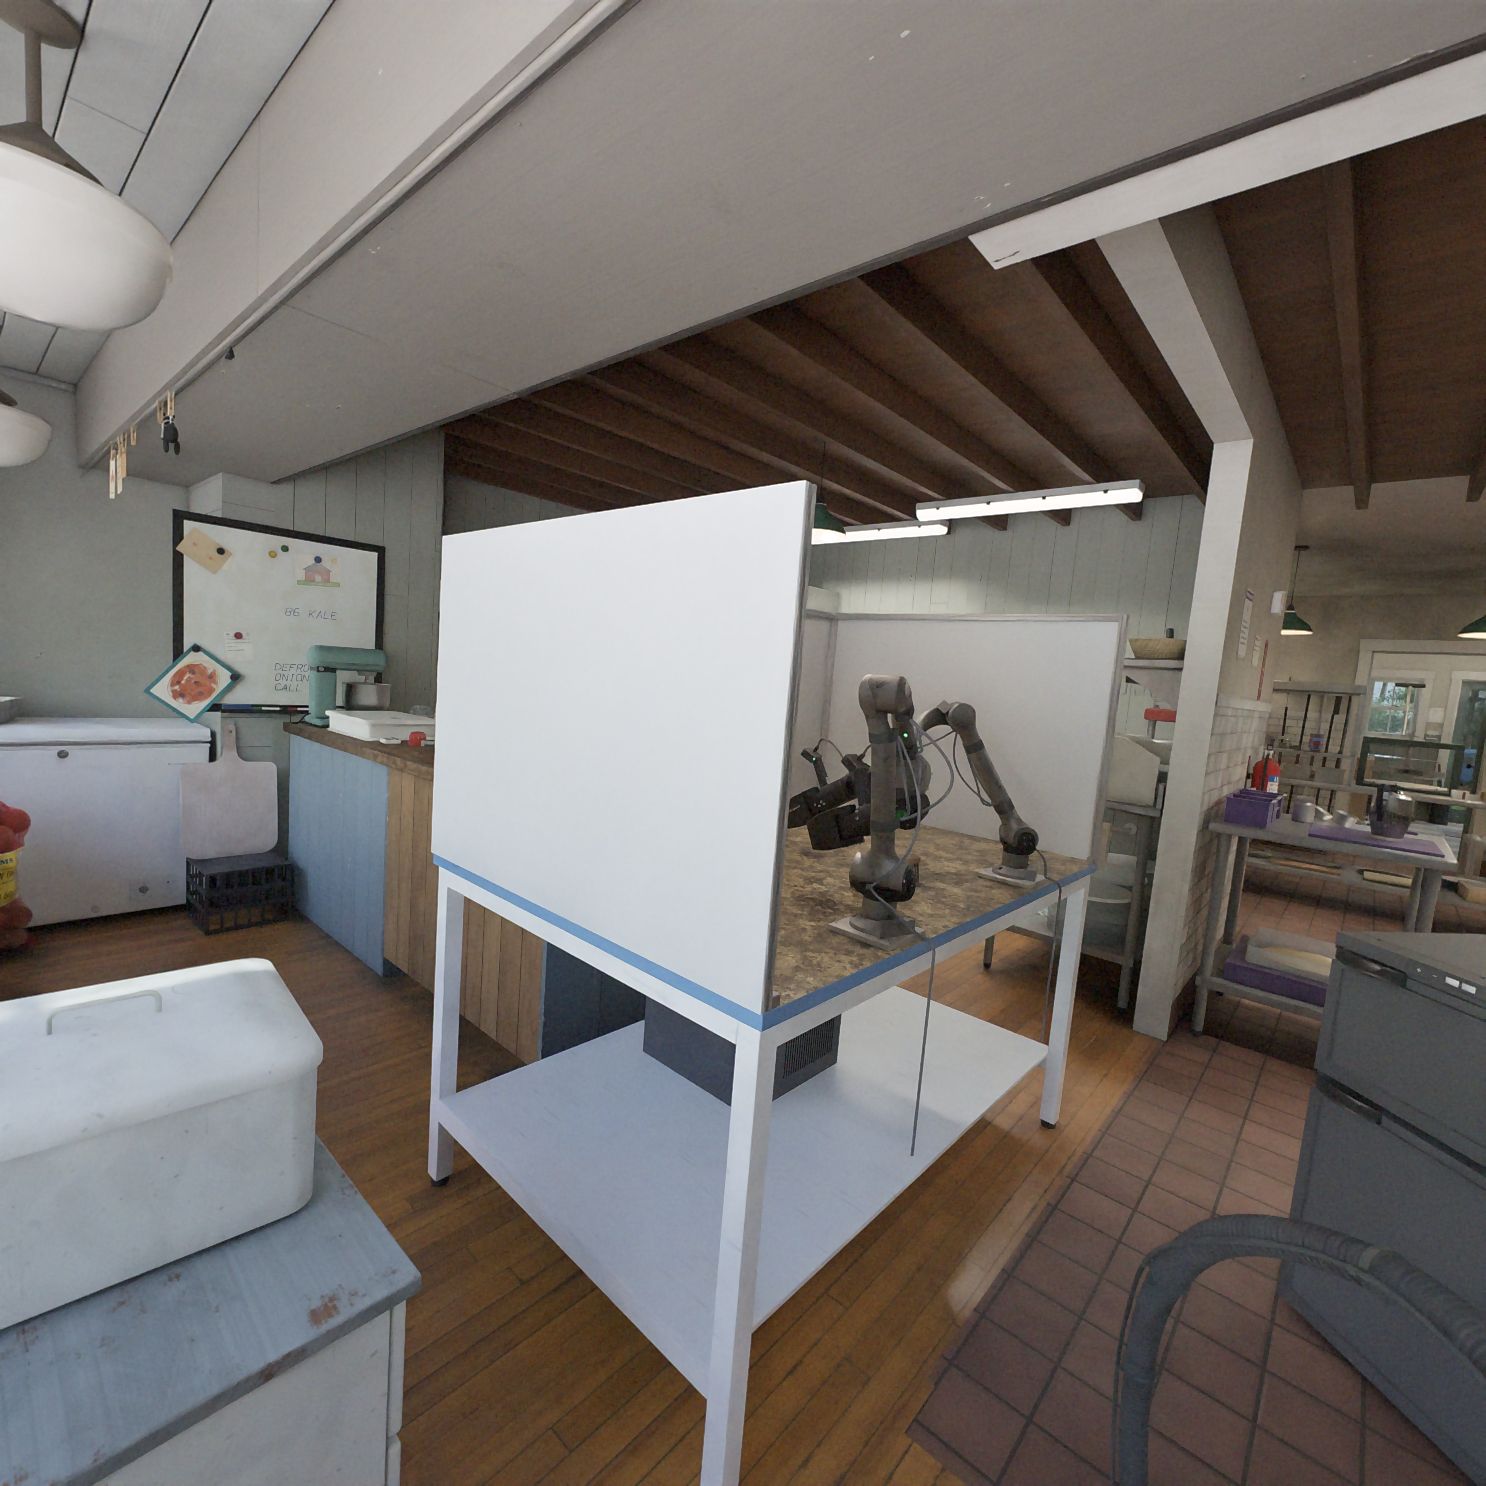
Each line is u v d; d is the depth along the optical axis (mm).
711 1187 1511
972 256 2070
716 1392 1109
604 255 1287
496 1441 1206
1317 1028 3072
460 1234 1630
